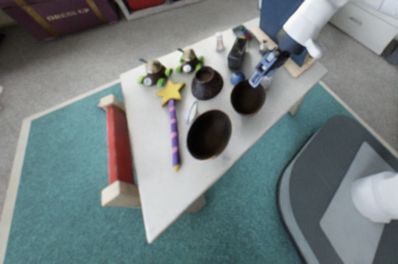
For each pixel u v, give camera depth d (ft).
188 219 2.199
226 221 2.229
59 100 3.066
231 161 1.505
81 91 3.234
